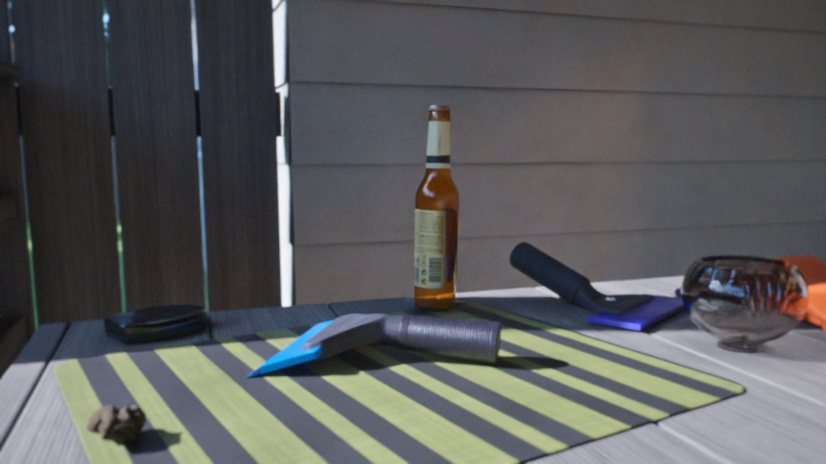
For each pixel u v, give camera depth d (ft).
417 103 4.537
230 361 2.053
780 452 1.471
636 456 1.451
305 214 4.389
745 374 1.985
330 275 4.501
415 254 2.652
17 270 3.794
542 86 4.800
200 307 2.456
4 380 1.904
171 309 2.426
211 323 2.508
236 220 4.332
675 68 5.142
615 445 1.503
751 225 5.598
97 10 3.922
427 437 1.528
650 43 5.050
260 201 4.364
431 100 4.567
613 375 1.936
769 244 5.679
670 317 2.601
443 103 4.596
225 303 4.380
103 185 4.056
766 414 1.676
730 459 1.438
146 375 1.929
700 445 1.506
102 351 2.168
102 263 4.112
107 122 4.017
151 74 4.059
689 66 5.181
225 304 4.381
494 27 4.640
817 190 5.765
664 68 5.110
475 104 4.671
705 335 2.360
